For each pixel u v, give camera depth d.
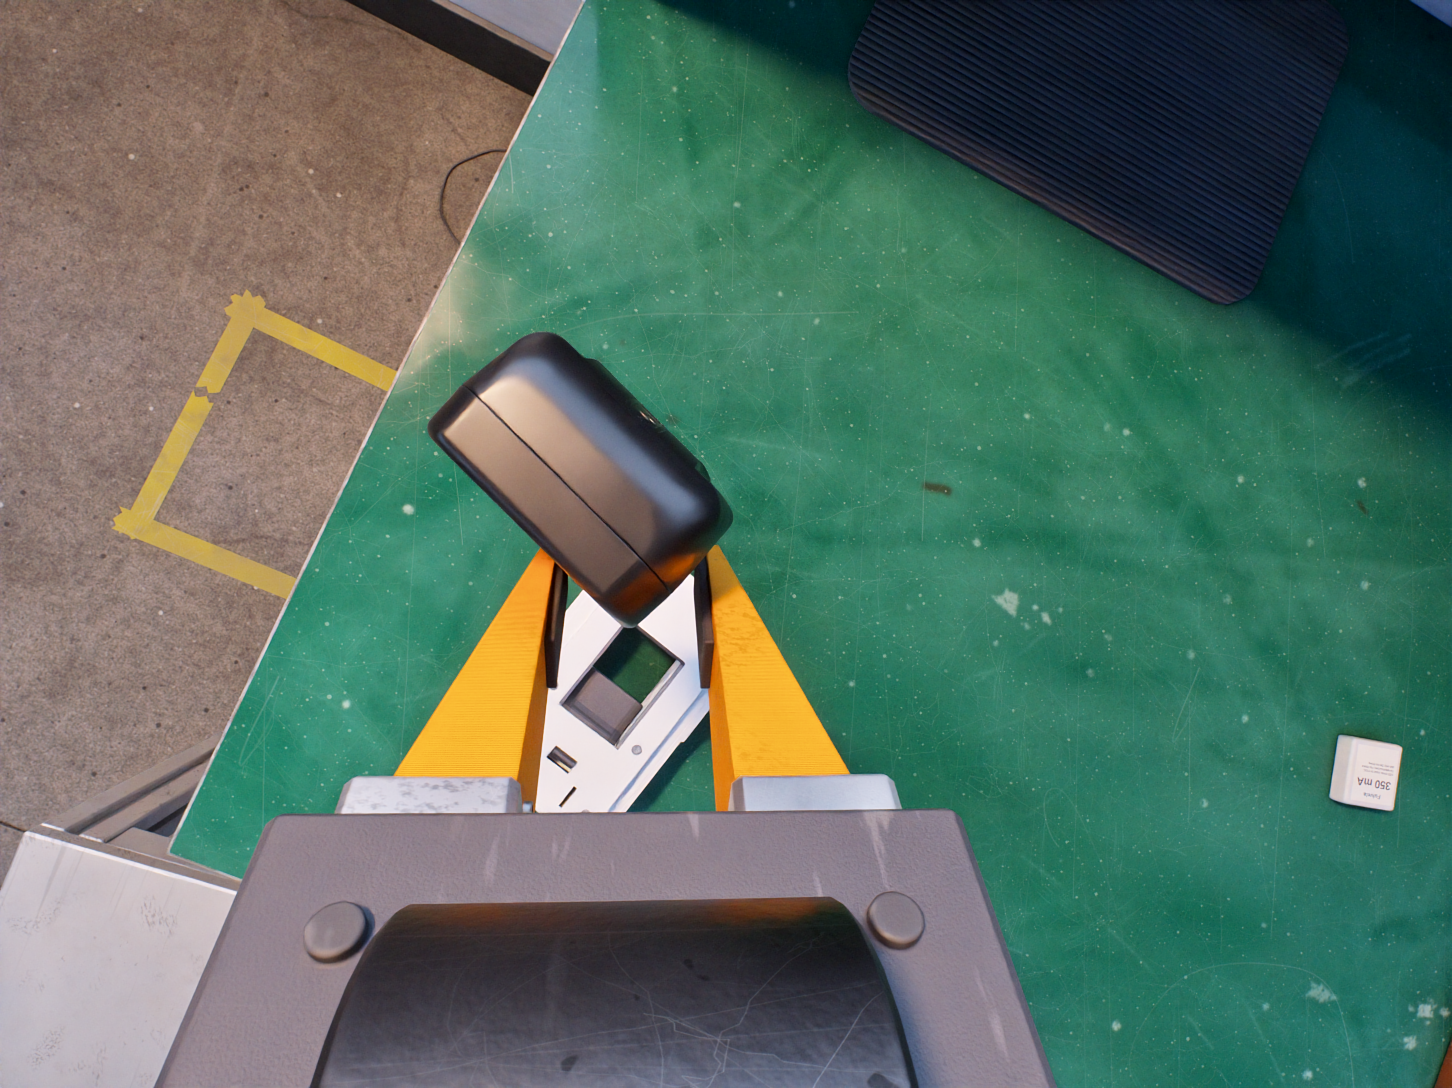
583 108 0.430
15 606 1.077
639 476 0.148
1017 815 0.461
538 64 1.103
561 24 1.017
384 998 0.062
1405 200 0.510
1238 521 0.487
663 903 0.079
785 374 0.444
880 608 0.451
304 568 0.405
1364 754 0.484
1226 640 0.484
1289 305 0.495
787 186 0.447
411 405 0.413
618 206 0.432
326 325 1.145
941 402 0.458
